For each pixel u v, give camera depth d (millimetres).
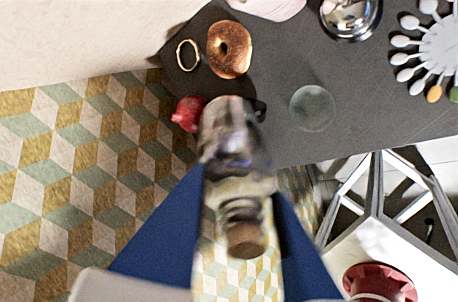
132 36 364
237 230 74
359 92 273
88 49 330
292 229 83
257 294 714
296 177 1103
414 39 210
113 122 469
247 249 72
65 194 364
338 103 297
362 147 297
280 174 984
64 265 333
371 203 522
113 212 431
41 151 343
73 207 370
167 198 66
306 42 290
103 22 282
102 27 292
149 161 523
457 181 819
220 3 342
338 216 1280
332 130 317
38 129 344
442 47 196
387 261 484
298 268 69
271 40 319
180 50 433
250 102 352
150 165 523
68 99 396
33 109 342
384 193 1055
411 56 216
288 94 338
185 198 70
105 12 263
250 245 71
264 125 387
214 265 604
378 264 495
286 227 84
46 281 307
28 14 204
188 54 429
